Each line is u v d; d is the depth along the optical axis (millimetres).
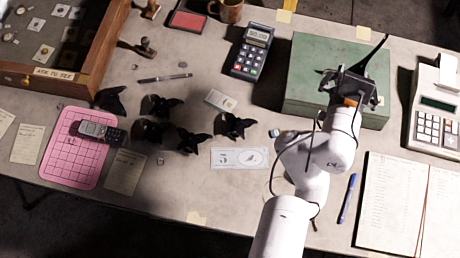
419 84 1310
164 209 1213
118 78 1395
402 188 1228
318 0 2519
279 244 724
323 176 921
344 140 853
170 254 1882
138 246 1894
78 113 1335
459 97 1293
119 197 1225
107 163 1269
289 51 1413
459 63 1447
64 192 1227
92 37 1439
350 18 2466
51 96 1364
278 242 727
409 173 1248
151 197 1227
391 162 1263
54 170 1253
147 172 1259
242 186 1245
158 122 1329
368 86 873
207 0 1529
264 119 1337
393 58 1446
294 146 879
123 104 1354
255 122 1317
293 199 793
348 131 872
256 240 752
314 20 1508
